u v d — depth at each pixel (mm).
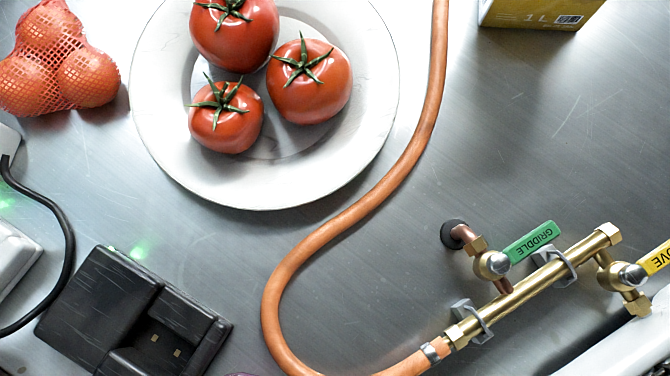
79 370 421
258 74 473
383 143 442
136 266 408
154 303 405
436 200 453
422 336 429
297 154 455
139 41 461
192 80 471
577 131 468
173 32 469
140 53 459
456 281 438
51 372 420
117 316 395
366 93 460
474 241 407
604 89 477
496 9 458
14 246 406
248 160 453
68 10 457
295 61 414
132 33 485
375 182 456
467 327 395
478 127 468
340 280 438
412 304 434
